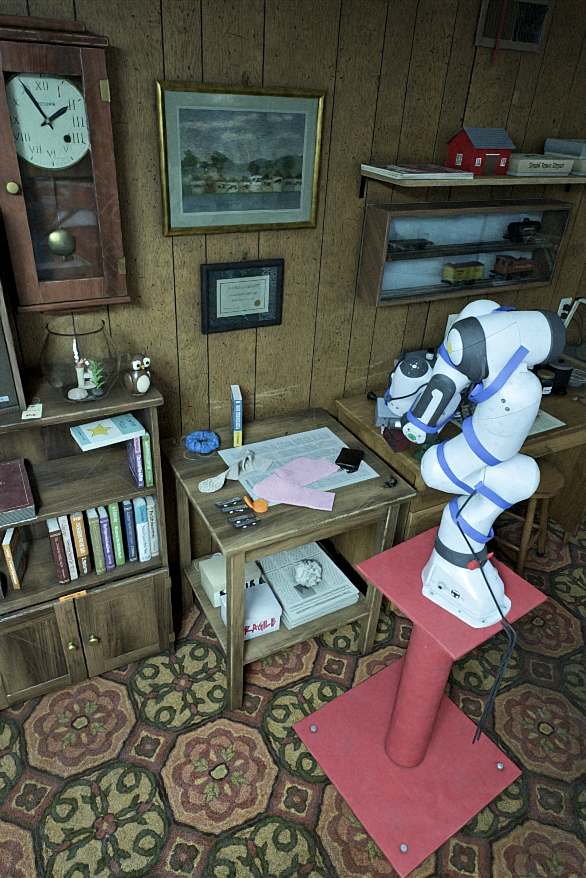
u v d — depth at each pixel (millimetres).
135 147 1534
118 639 1934
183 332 1853
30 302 1477
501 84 1958
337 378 2246
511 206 2066
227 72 1551
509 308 1152
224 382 2015
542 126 2122
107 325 1728
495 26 1840
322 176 1818
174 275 1752
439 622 1364
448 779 1786
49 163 1395
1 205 1346
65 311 1566
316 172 1787
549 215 2177
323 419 2151
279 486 1743
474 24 1810
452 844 1644
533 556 2698
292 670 2101
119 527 1792
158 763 1790
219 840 1619
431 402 1338
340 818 1685
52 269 1571
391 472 1878
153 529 1851
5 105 1261
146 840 1609
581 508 2641
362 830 1661
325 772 1789
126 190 1575
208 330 1873
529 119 2081
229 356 1975
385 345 2280
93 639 1847
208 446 1904
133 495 1712
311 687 2046
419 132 1901
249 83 1589
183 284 1777
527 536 2449
